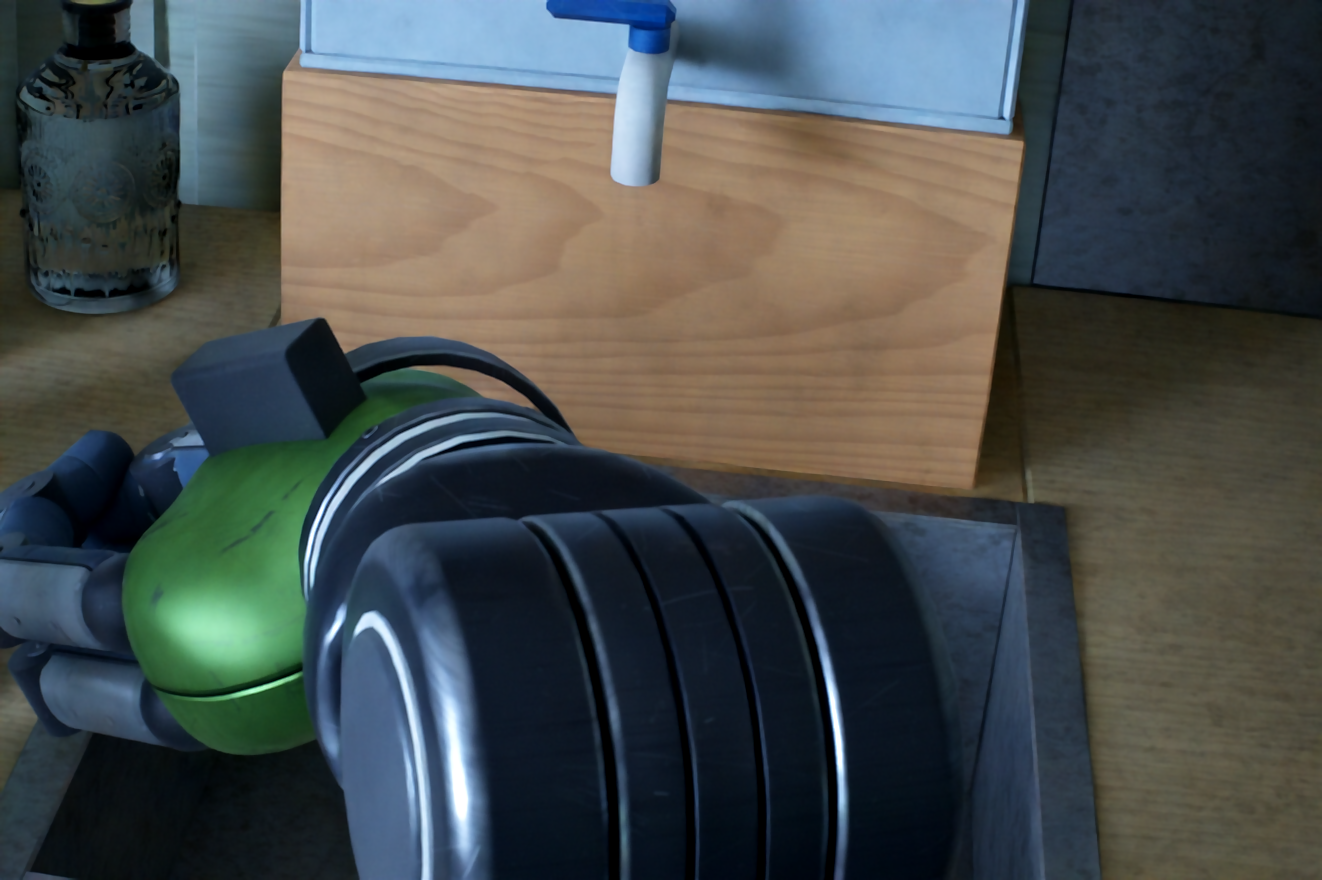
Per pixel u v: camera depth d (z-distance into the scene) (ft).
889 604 1.076
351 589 1.150
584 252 2.827
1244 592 2.775
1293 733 2.531
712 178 2.768
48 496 1.677
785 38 2.695
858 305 2.829
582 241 2.821
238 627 1.384
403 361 1.472
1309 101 3.287
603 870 1.009
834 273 2.812
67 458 1.715
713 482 2.900
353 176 2.805
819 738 1.041
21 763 2.325
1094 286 3.456
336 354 1.443
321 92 2.757
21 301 3.204
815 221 2.783
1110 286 3.454
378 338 2.906
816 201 2.770
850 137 2.728
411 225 2.829
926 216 2.767
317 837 2.891
